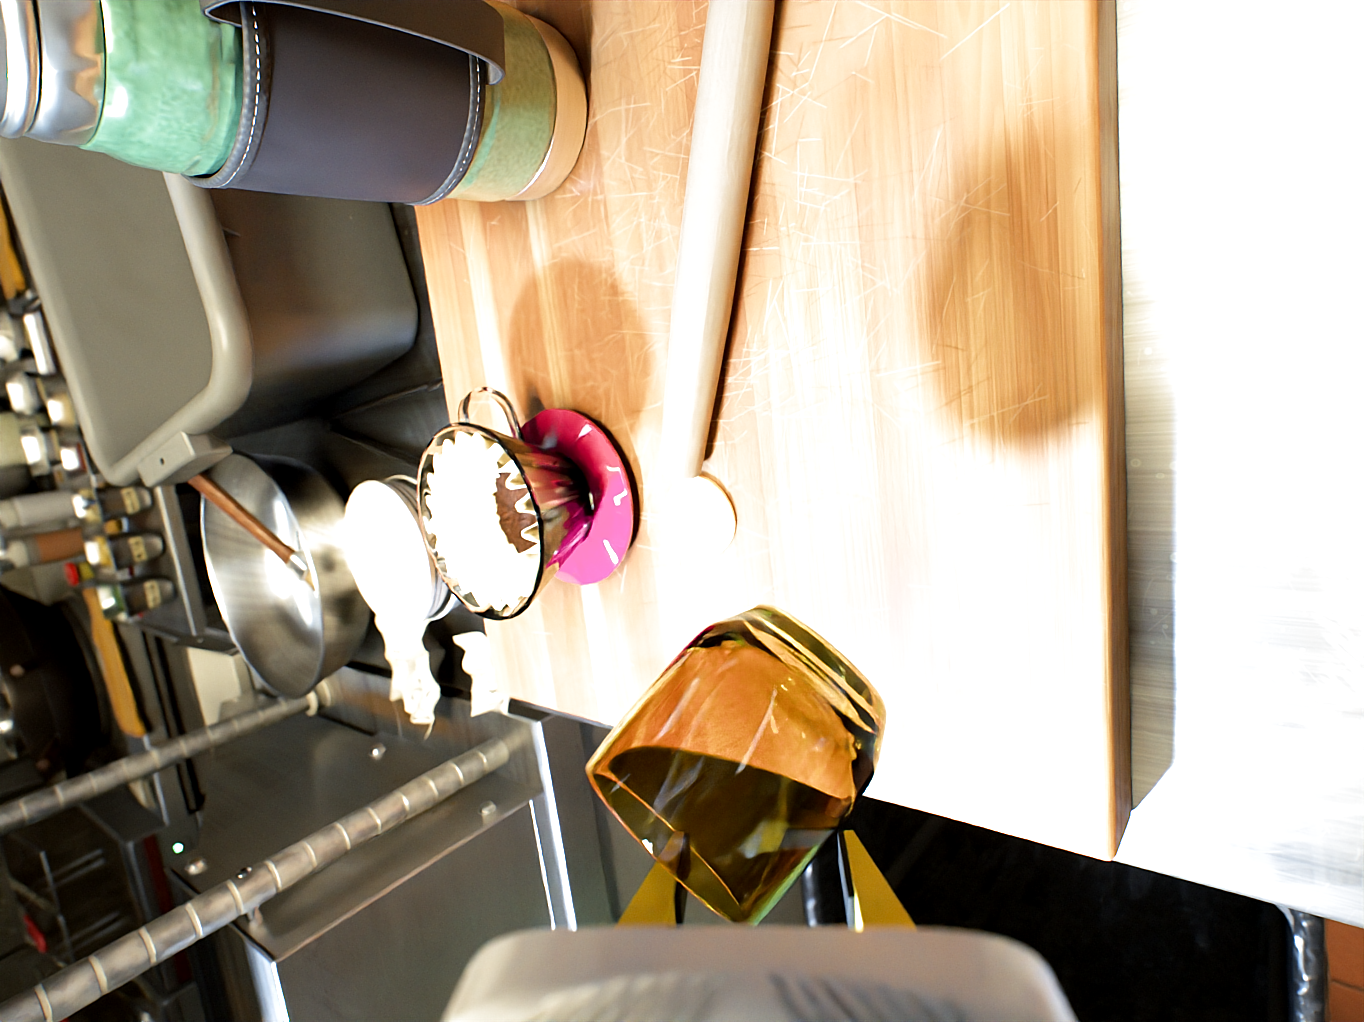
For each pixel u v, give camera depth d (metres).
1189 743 0.349
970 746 0.371
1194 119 0.301
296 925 0.536
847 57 0.338
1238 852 0.346
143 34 0.273
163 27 0.274
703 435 0.413
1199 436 0.322
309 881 0.586
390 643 0.730
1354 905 0.323
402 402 0.686
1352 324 0.285
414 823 0.649
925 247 0.335
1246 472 0.315
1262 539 0.316
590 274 0.459
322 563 0.701
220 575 0.853
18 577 2.433
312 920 0.539
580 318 0.471
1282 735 0.326
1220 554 0.326
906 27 0.320
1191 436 0.324
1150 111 0.309
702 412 0.405
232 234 0.517
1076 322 0.304
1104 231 0.298
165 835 1.934
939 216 0.328
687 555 0.458
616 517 0.469
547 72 0.403
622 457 0.474
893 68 0.327
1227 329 0.309
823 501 0.393
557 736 0.675
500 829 0.641
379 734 0.837
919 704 0.383
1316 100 0.279
